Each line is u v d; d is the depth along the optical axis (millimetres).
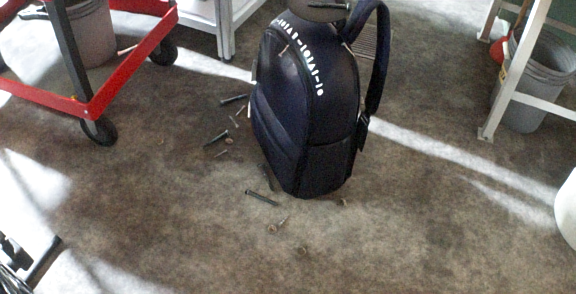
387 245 979
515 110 1176
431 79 1361
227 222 1006
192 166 1106
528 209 1046
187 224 997
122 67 1037
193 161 1117
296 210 1035
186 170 1097
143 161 1110
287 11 923
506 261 948
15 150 1111
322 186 1027
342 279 923
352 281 920
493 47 1453
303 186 1013
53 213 988
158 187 1060
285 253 961
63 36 789
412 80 1352
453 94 1320
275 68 905
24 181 1044
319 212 1033
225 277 916
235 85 1305
